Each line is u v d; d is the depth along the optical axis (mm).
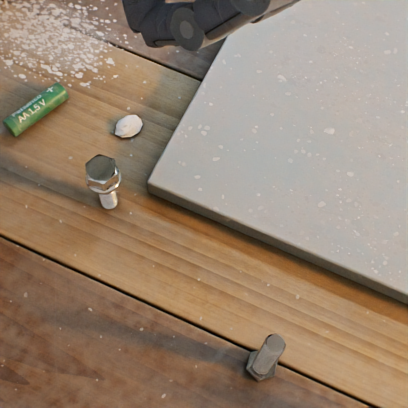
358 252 439
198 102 480
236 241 458
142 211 464
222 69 492
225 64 494
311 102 484
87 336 428
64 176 473
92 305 436
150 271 447
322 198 453
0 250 449
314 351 430
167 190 452
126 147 484
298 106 482
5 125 477
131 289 442
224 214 446
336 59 499
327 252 438
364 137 474
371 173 462
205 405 414
